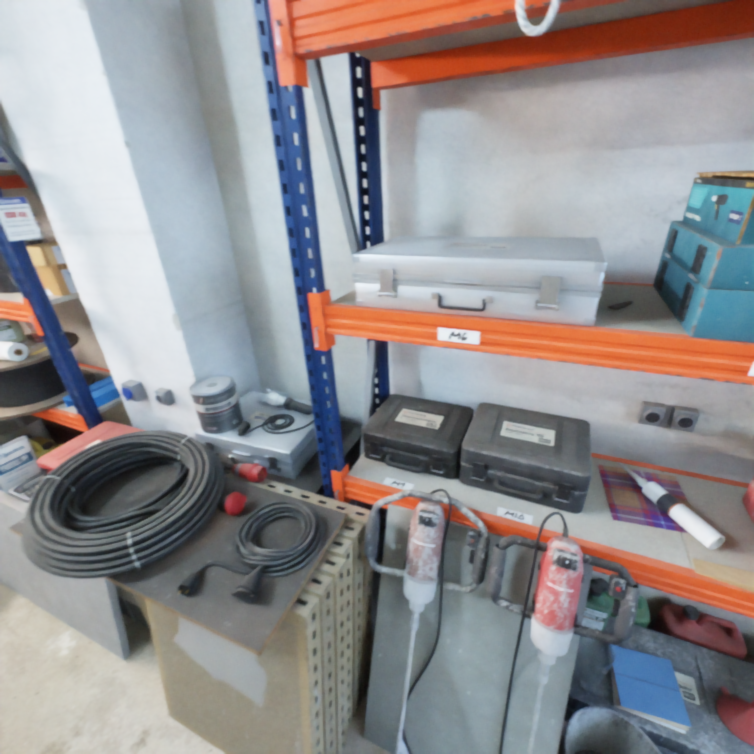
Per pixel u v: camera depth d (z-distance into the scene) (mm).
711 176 853
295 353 1860
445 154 1235
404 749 1276
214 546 1154
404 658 1294
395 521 1258
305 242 973
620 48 881
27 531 1098
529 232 1236
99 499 1358
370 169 1225
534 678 1130
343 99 1285
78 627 1754
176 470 1477
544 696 1124
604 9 805
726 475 1317
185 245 1520
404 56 1053
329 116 1010
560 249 885
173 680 1367
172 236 1464
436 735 1274
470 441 1225
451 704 1242
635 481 1245
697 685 1348
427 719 1281
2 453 1862
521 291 836
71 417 1941
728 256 668
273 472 1524
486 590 1162
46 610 1856
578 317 814
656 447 1370
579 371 1362
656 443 1364
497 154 1179
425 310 945
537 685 1129
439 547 1141
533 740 1067
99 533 1071
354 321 1026
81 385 1811
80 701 1531
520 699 1153
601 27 879
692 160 1012
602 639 988
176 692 1384
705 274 713
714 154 991
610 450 1442
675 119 992
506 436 1240
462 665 1215
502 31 902
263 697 1158
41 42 1223
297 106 839
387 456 1338
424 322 942
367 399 1521
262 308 1820
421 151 1259
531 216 1215
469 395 1580
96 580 1552
